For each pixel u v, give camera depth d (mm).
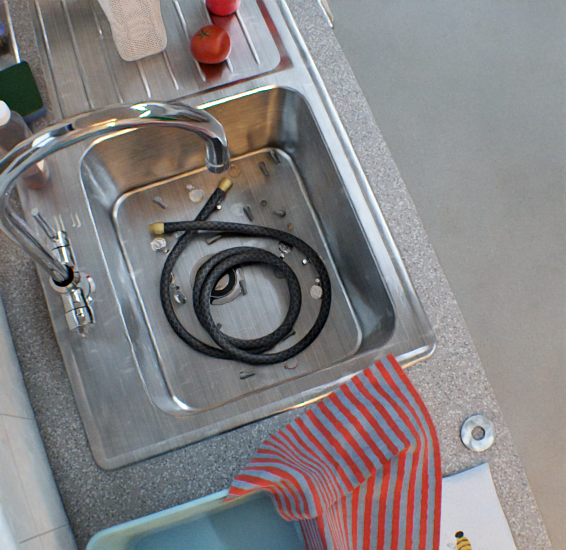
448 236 1955
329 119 1021
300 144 1135
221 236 1164
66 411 888
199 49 997
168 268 1113
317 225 1178
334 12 2143
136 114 538
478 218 1976
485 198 1995
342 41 2113
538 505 1761
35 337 912
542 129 2072
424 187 1992
